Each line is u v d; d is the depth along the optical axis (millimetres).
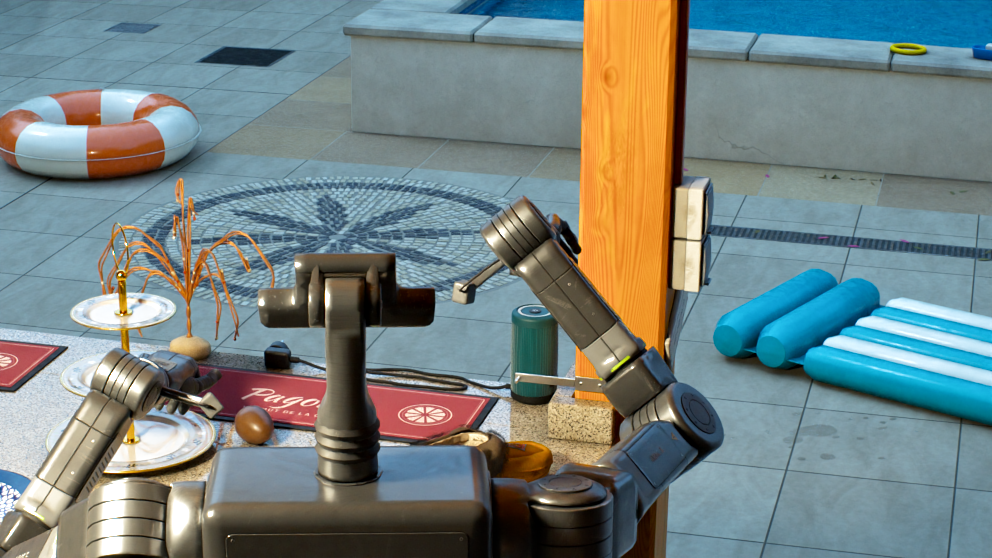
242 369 3440
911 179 7973
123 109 8309
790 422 5604
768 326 5959
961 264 6953
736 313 6024
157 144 7860
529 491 2042
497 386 3357
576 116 8312
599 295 2365
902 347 5907
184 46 10206
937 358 5779
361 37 8442
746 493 5157
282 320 2019
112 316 3037
